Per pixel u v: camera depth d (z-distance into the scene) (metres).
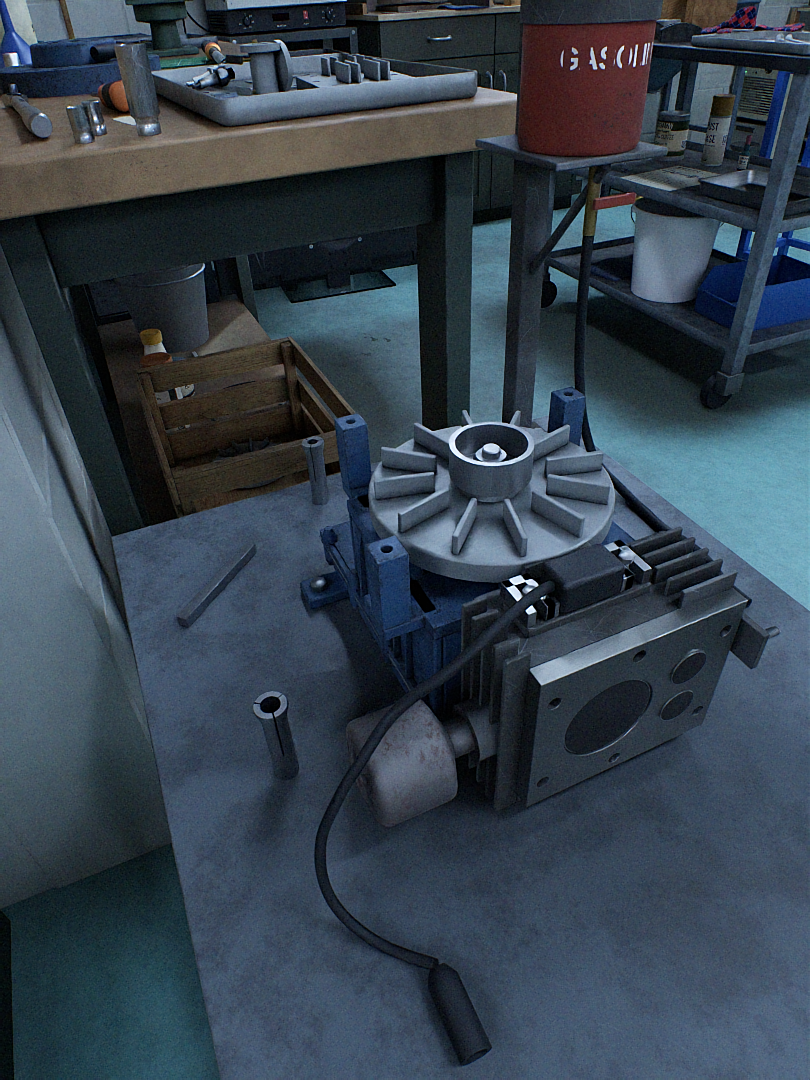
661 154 0.520
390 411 2.076
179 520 0.687
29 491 0.666
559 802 0.438
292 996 0.360
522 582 0.380
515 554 0.395
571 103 0.484
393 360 2.348
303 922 0.389
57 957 0.938
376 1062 0.336
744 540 1.550
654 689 0.399
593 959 0.367
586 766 0.419
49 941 0.954
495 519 0.421
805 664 0.514
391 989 0.361
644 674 0.384
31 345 0.962
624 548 0.398
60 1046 0.856
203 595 0.587
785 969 0.359
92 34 2.933
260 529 0.670
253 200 0.766
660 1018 0.345
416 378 2.237
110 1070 0.835
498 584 0.421
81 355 0.761
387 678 0.522
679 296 2.195
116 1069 0.835
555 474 0.452
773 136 2.424
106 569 1.031
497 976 0.363
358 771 0.342
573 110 0.486
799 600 1.399
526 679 0.358
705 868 0.402
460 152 0.757
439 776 0.366
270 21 2.821
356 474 0.501
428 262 0.920
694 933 0.375
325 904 0.396
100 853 1.006
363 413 2.074
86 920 0.975
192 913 0.395
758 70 4.103
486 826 0.428
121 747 0.905
